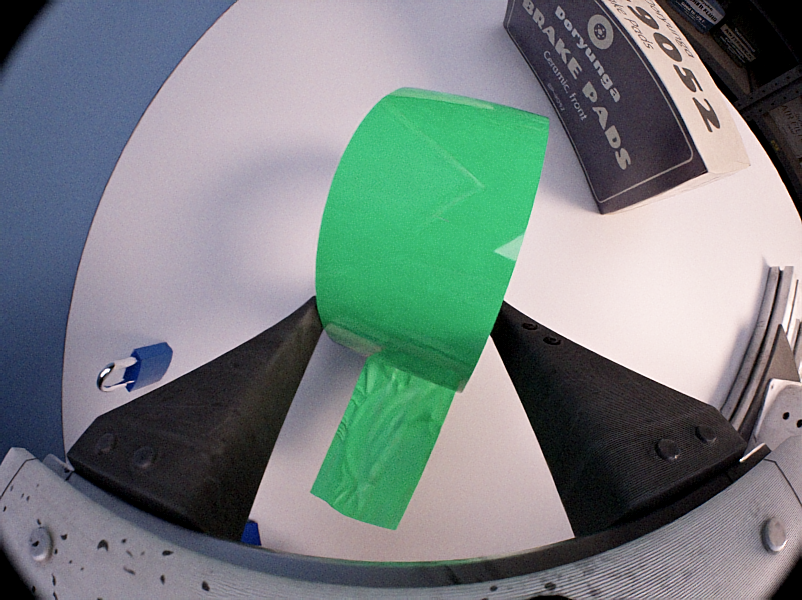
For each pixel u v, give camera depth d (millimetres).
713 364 181
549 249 188
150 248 208
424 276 74
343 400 202
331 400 203
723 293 177
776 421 110
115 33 103
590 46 108
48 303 185
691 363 183
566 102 161
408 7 182
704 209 174
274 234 199
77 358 225
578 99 147
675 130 87
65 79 88
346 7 185
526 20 144
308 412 204
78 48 78
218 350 207
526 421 195
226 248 202
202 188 201
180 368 211
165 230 205
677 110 80
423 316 79
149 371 186
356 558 211
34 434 176
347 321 92
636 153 122
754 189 164
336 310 91
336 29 187
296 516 211
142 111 199
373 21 185
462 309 74
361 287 82
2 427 111
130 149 205
